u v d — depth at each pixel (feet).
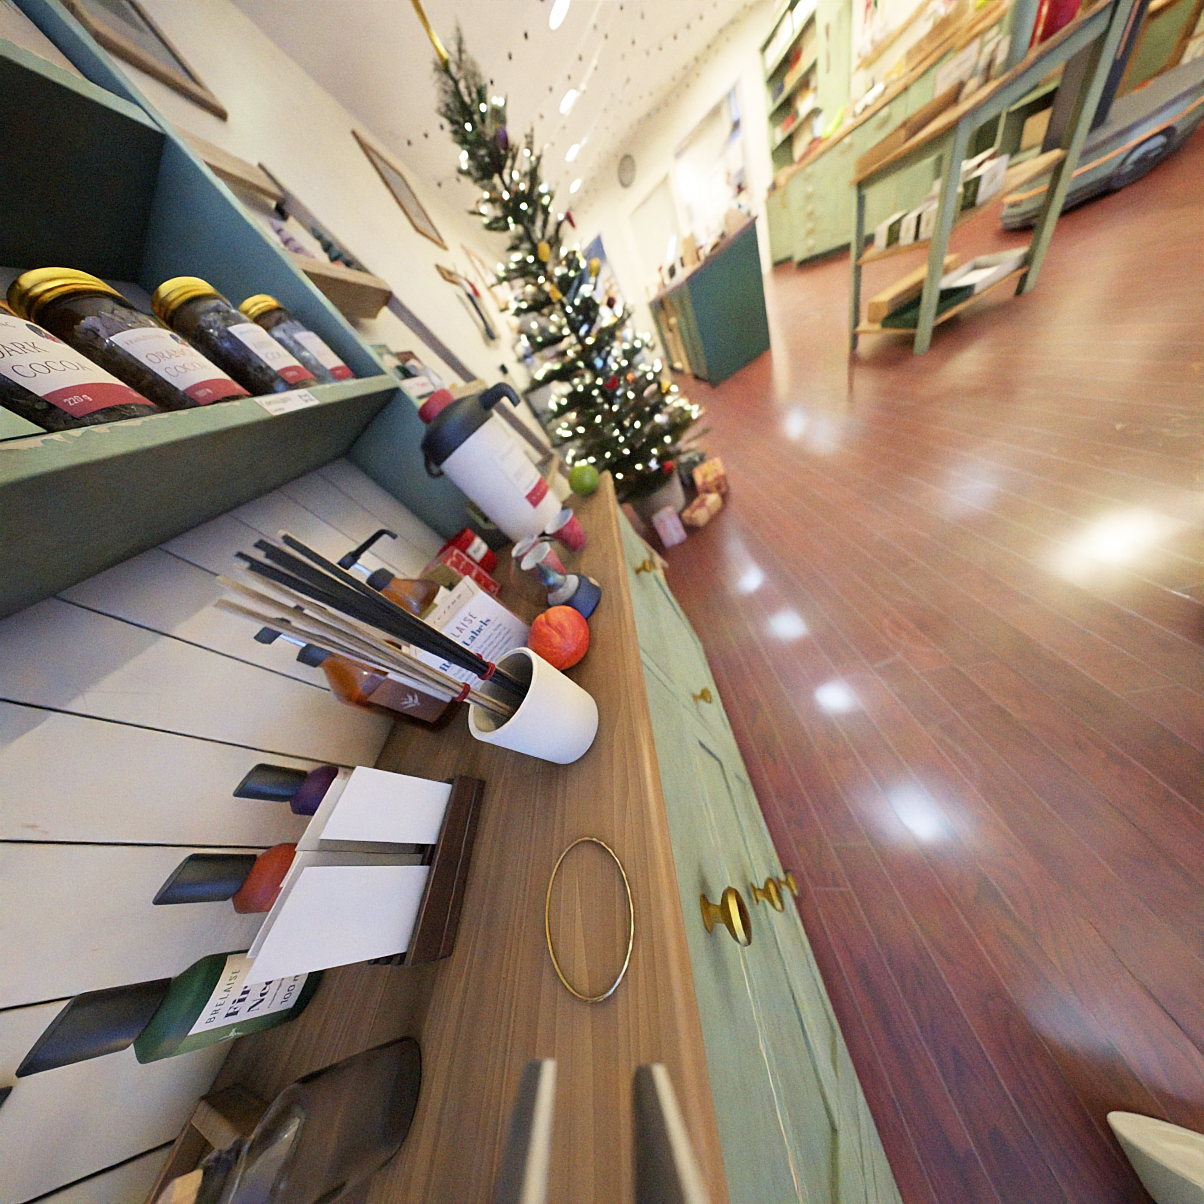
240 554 0.355
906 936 1.747
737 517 4.921
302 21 3.404
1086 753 1.774
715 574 4.417
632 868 0.542
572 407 4.359
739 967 0.769
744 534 4.581
